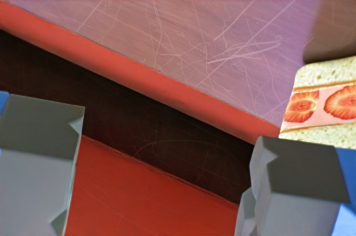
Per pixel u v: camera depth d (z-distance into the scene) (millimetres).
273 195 111
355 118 333
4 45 988
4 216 113
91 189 880
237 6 354
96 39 402
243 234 126
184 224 891
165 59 397
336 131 335
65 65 997
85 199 873
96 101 988
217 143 1004
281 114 402
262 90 392
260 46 369
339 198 112
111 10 382
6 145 109
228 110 941
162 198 899
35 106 119
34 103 120
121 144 974
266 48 369
